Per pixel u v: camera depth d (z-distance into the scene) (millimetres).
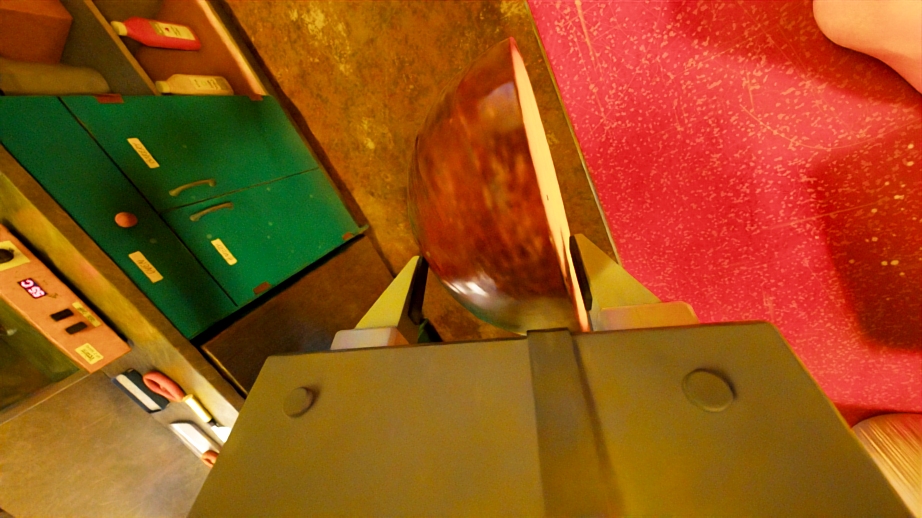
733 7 177
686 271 256
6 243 705
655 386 51
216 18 1154
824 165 197
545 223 80
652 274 266
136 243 773
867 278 218
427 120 109
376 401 61
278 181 1155
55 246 702
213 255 907
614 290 90
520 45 973
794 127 193
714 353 52
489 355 62
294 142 1267
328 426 60
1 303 701
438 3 992
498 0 938
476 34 998
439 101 106
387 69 1141
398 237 1501
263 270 1016
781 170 205
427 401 58
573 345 59
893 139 182
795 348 256
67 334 741
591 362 56
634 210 246
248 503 54
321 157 1426
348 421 60
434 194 98
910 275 209
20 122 671
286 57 1249
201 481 1211
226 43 1188
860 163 191
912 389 242
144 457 1105
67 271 750
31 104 692
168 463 1150
